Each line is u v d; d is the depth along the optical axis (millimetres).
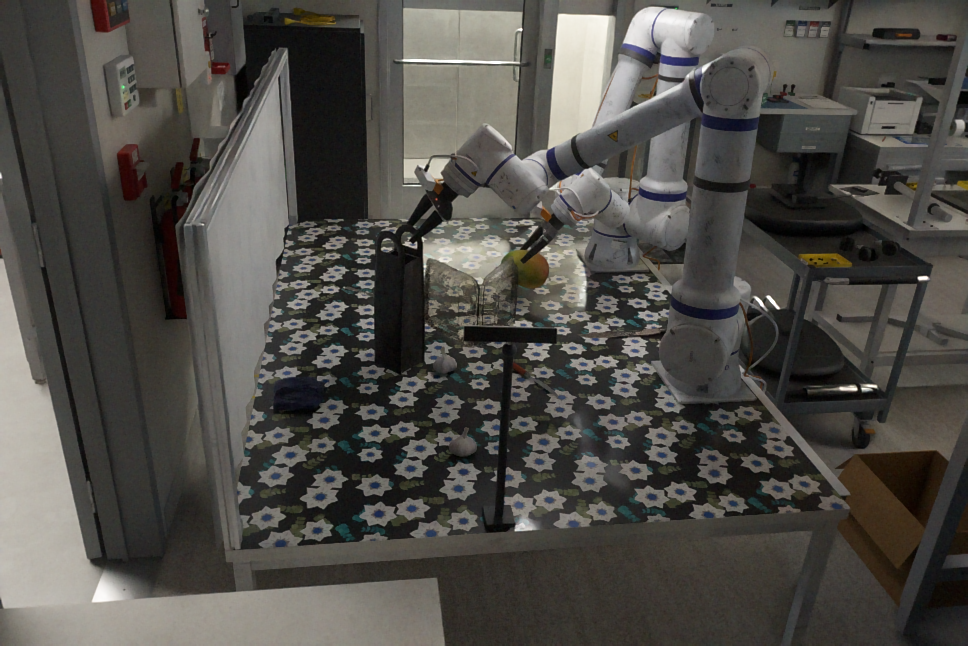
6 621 1189
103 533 2501
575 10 4977
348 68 4270
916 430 3429
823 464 1903
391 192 5356
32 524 2679
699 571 2619
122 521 2491
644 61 2554
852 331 3708
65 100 1943
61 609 1213
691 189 5415
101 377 2271
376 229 3181
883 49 5293
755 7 5033
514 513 1693
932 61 5377
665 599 2503
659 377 2231
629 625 2404
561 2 4945
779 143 4929
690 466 1868
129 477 2426
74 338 2210
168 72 2390
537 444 1920
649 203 2673
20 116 1944
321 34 4177
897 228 3237
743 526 1746
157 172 2651
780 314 3531
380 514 1671
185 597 1245
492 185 2010
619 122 1954
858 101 5001
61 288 2143
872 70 5345
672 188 2637
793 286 3846
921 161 4854
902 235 3250
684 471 1850
